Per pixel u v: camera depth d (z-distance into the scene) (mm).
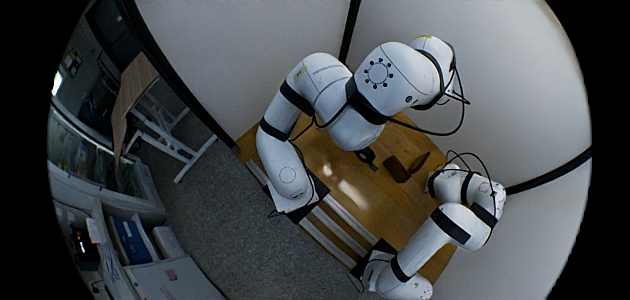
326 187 602
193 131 1476
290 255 1170
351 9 541
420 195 648
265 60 485
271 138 348
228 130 590
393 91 150
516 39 164
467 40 323
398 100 154
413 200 638
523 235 220
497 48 247
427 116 682
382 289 263
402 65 137
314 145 695
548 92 130
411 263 244
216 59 345
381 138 730
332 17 531
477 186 266
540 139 221
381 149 711
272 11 351
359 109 178
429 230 252
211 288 865
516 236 255
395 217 610
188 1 173
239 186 1336
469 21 271
